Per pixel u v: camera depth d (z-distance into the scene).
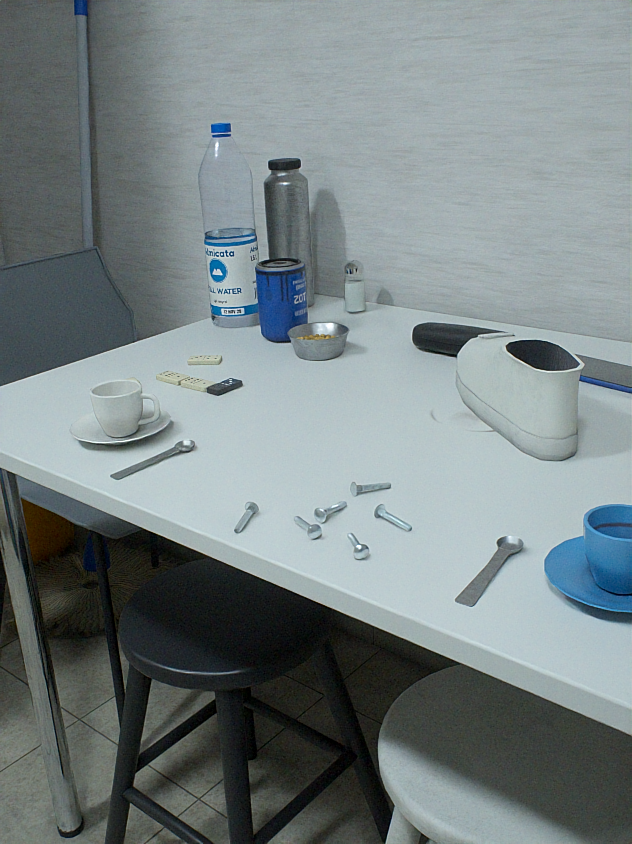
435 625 0.707
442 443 1.029
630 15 1.193
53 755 1.405
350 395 1.189
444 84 1.397
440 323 1.337
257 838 1.204
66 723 1.723
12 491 1.247
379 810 1.389
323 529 0.858
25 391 1.272
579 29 1.241
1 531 1.261
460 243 1.468
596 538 0.706
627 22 1.198
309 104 1.575
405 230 1.529
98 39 1.870
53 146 2.081
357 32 1.468
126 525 1.479
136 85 1.840
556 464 0.963
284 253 1.555
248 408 1.164
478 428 1.064
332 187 1.600
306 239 1.561
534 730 0.999
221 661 1.139
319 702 1.741
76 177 2.063
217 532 0.864
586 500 0.884
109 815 1.359
